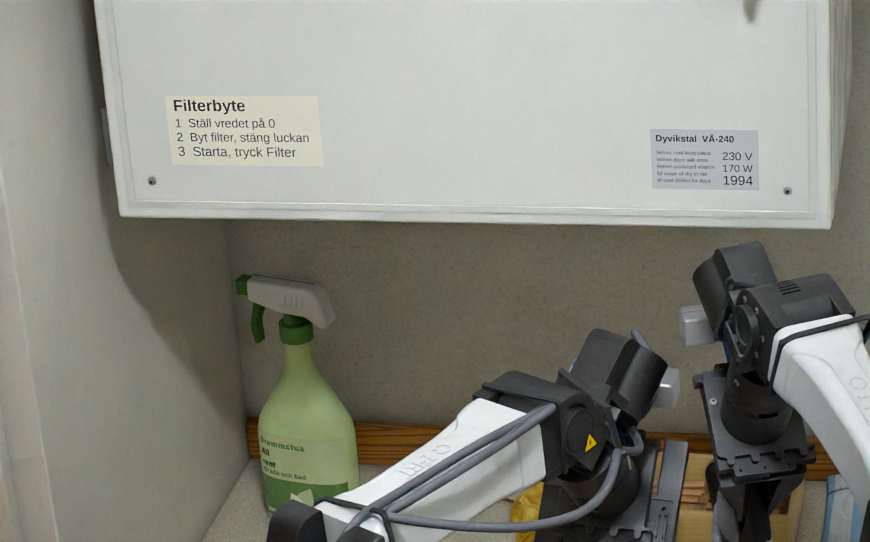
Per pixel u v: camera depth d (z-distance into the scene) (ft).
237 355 7.819
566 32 5.784
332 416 7.300
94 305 6.479
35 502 6.195
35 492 6.181
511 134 5.925
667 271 7.401
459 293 7.586
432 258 7.556
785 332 5.364
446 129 5.957
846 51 6.559
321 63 5.955
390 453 7.821
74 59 6.282
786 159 5.797
